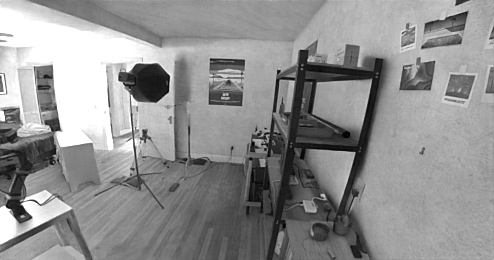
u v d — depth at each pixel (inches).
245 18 80.16
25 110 129.28
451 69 16.37
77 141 88.34
